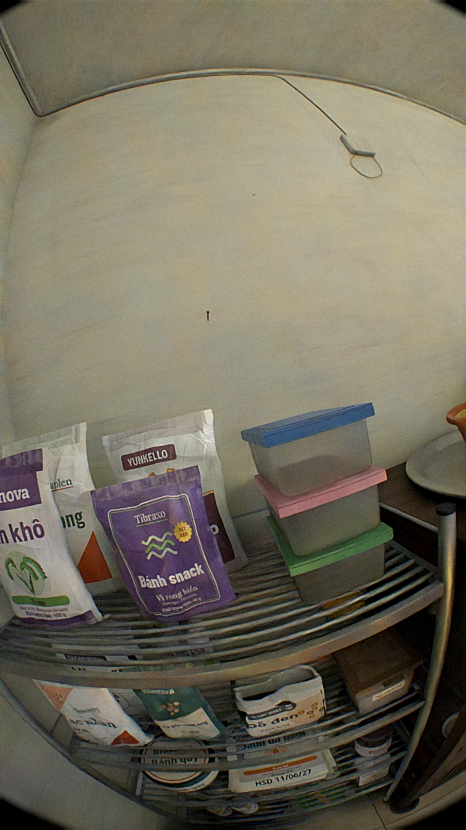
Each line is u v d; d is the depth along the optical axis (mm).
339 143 682
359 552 283
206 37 484
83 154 624
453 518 229
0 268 557
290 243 633
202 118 658
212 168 639
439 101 732
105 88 640
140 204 618
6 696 176
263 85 698
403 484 457
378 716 302
